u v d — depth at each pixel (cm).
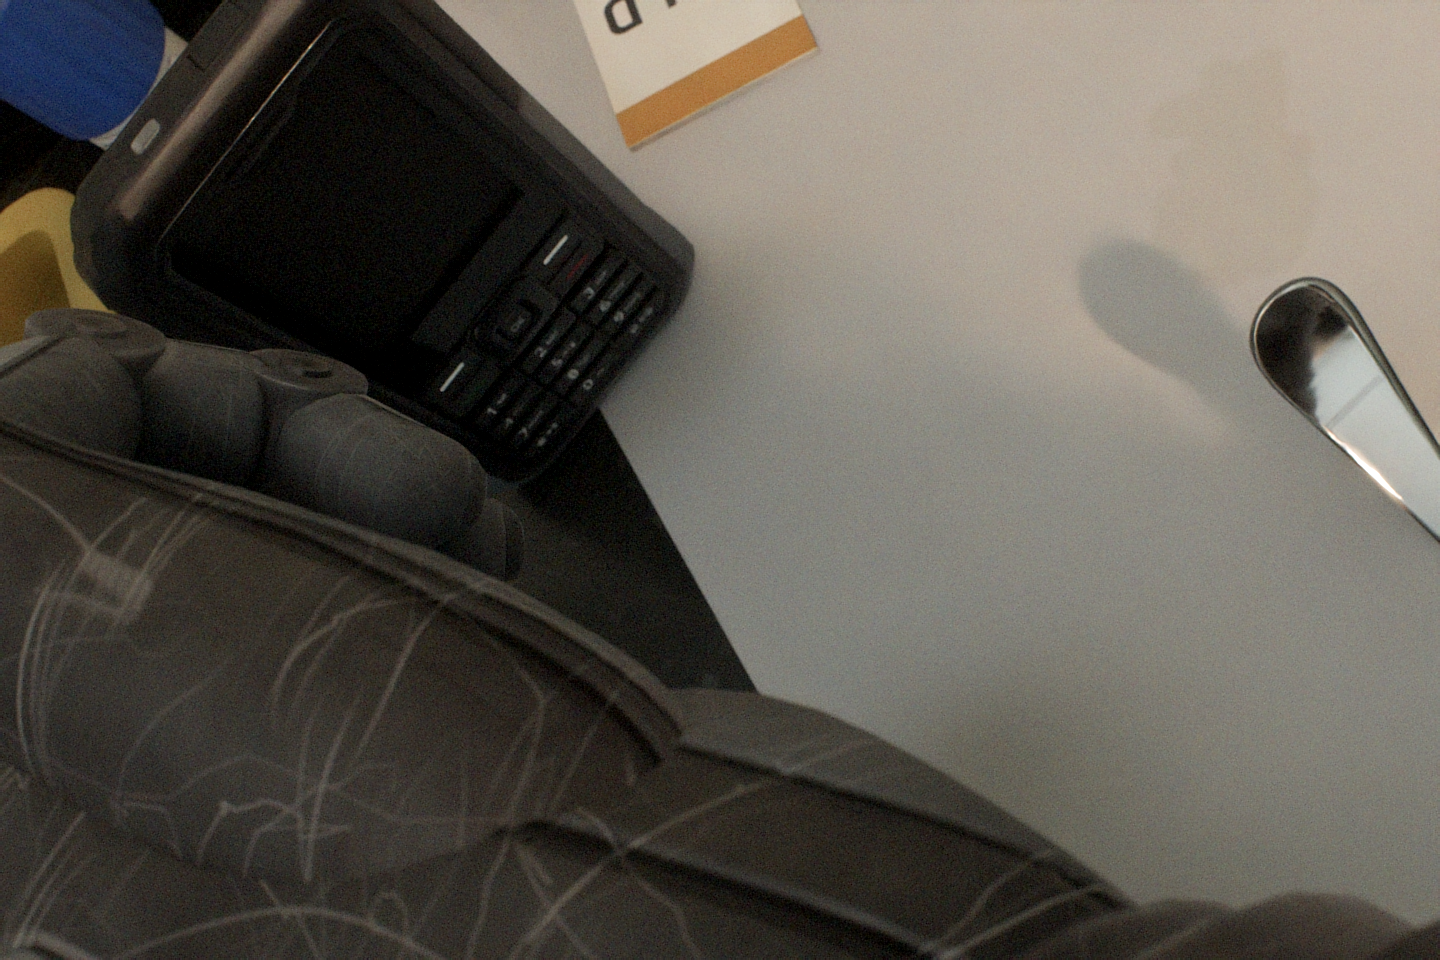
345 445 11.9
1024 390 28.4
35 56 30.2
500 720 6.8
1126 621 26.7
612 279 28.6
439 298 25.7
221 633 7.2
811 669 28.7
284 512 8.0
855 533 29.0
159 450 11.9
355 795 6.7
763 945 5.9
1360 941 5.5
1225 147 27.9
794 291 30.6
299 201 22.2
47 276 37.2
